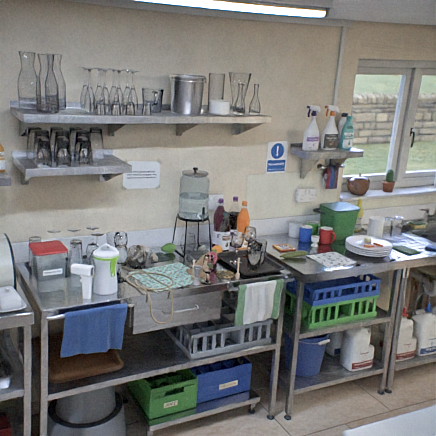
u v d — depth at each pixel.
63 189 3.138
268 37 3.470
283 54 3.547
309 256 3.481
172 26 3.183
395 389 3.888
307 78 3.673
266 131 3.635
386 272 4.466
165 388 3.197
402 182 4.475
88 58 3.023
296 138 3.755
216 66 3.363
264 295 3.089
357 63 3.820
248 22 3.385
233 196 3.649
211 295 3.019
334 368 3.716
